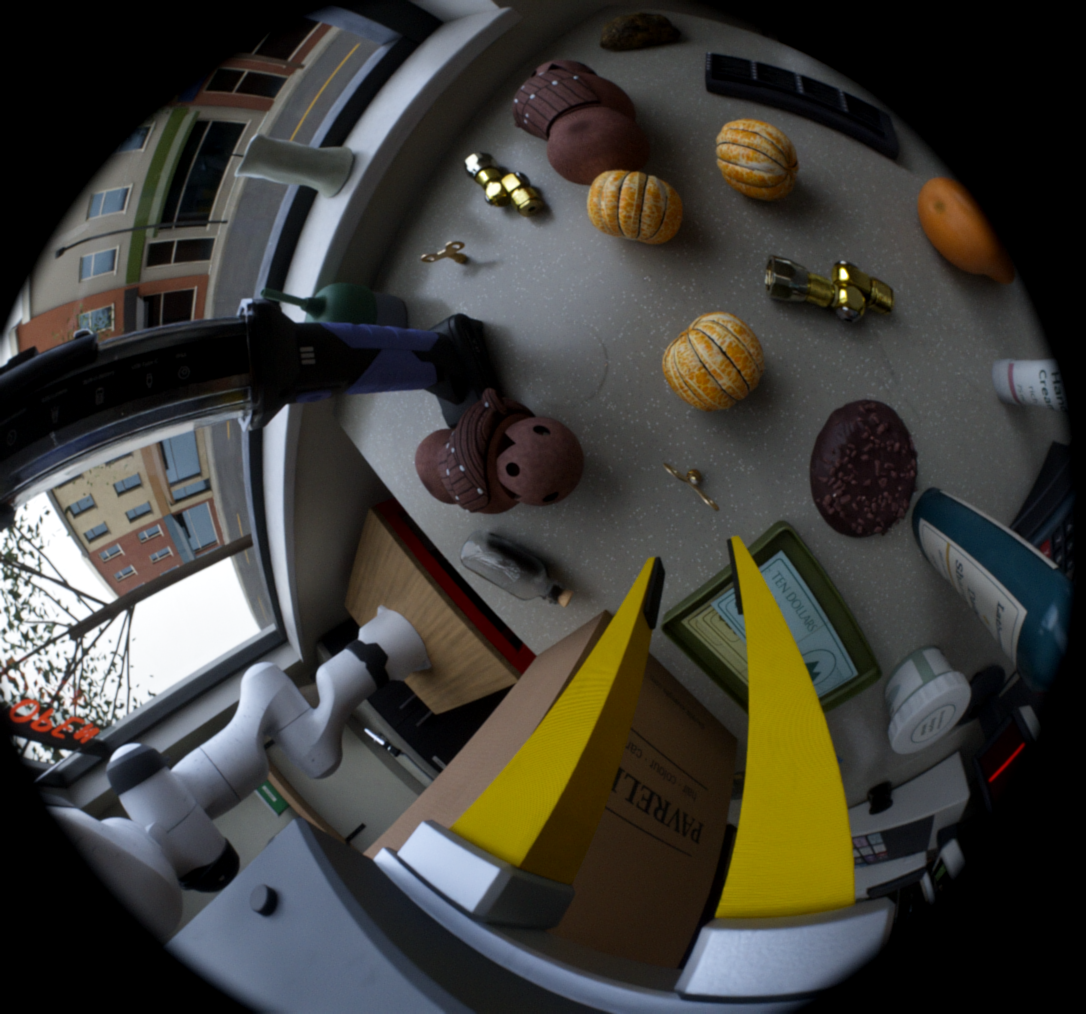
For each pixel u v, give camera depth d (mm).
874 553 126
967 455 56
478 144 142
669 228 109
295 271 218
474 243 194
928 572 96
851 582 141
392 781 1099
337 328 125
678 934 65
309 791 843
